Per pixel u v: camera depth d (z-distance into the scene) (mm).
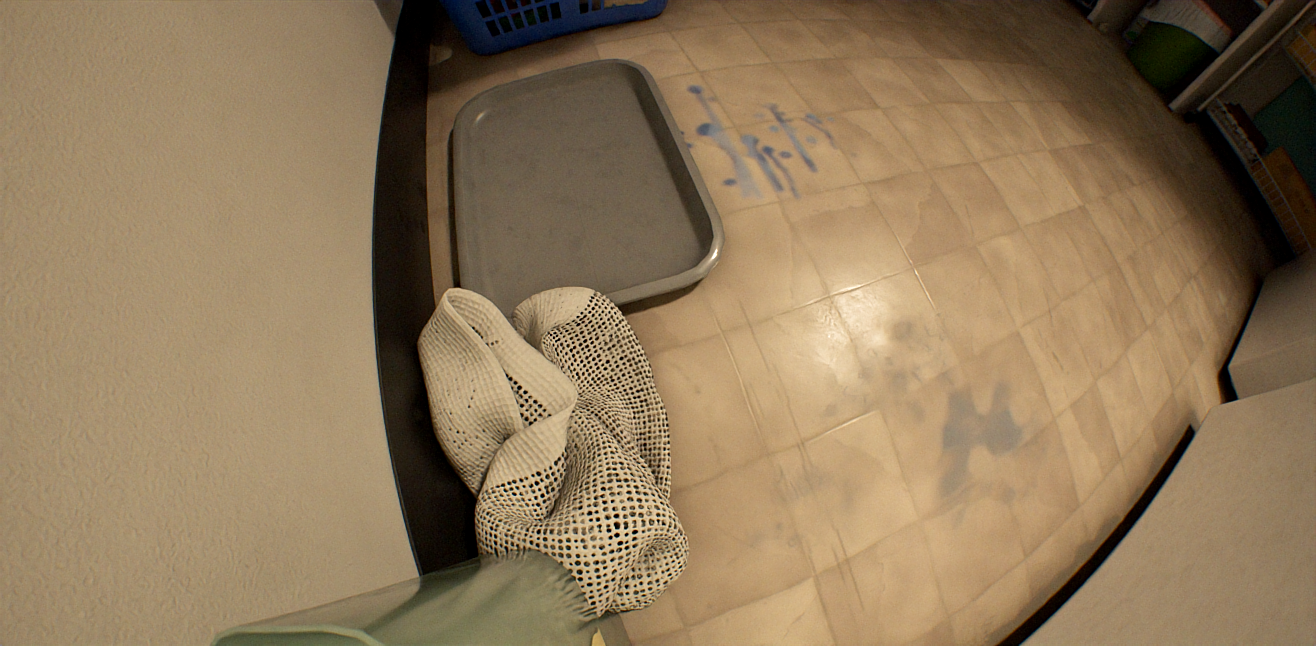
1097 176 428
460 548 234
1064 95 502
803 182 386
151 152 72
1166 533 179
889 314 340
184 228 89
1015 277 356
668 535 211
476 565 144
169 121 79
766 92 433
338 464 154
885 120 426
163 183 79
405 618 70
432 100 436
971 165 409
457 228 342
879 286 349
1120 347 327
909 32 513
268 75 140
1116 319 340
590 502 203
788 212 373
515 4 437
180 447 73
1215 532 131
